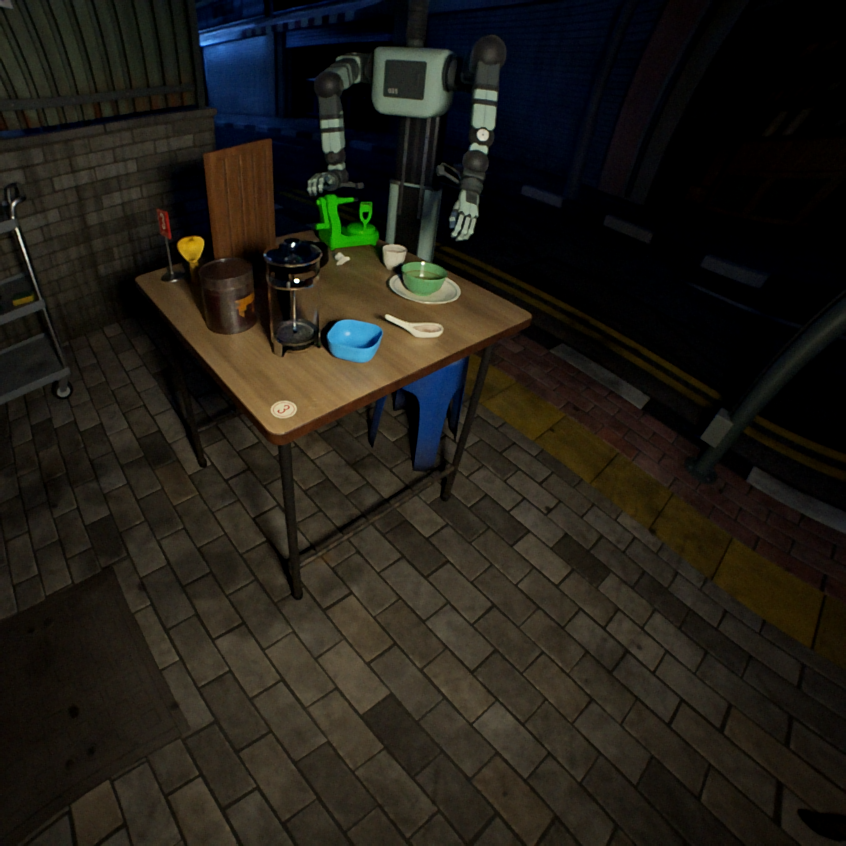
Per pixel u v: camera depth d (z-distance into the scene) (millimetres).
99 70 1691
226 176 929
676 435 1844
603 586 1299
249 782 904
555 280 3052
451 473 1464
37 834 798
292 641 1189
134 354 2209
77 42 1603
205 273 868
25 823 807
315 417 743
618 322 2635
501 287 2885
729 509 1512
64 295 2154
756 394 1355
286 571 1353
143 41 1722
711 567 1324
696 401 2046
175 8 1716
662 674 1068
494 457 1724
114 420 1837
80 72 1654
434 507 1544
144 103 1896
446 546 1428
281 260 735
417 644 1186
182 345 2267
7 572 1272
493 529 1479
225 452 1717
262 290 1084
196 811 845
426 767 939
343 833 827
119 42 1686
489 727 1005
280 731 1004
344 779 918
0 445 1705
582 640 1169
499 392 2043
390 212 1738
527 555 1397
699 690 1029
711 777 891
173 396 1960
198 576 1328
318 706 1056
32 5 1473
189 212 2339
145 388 1999
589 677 1082
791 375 1257
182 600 1264
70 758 900
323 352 883
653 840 812
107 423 1823
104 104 1789
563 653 1143
